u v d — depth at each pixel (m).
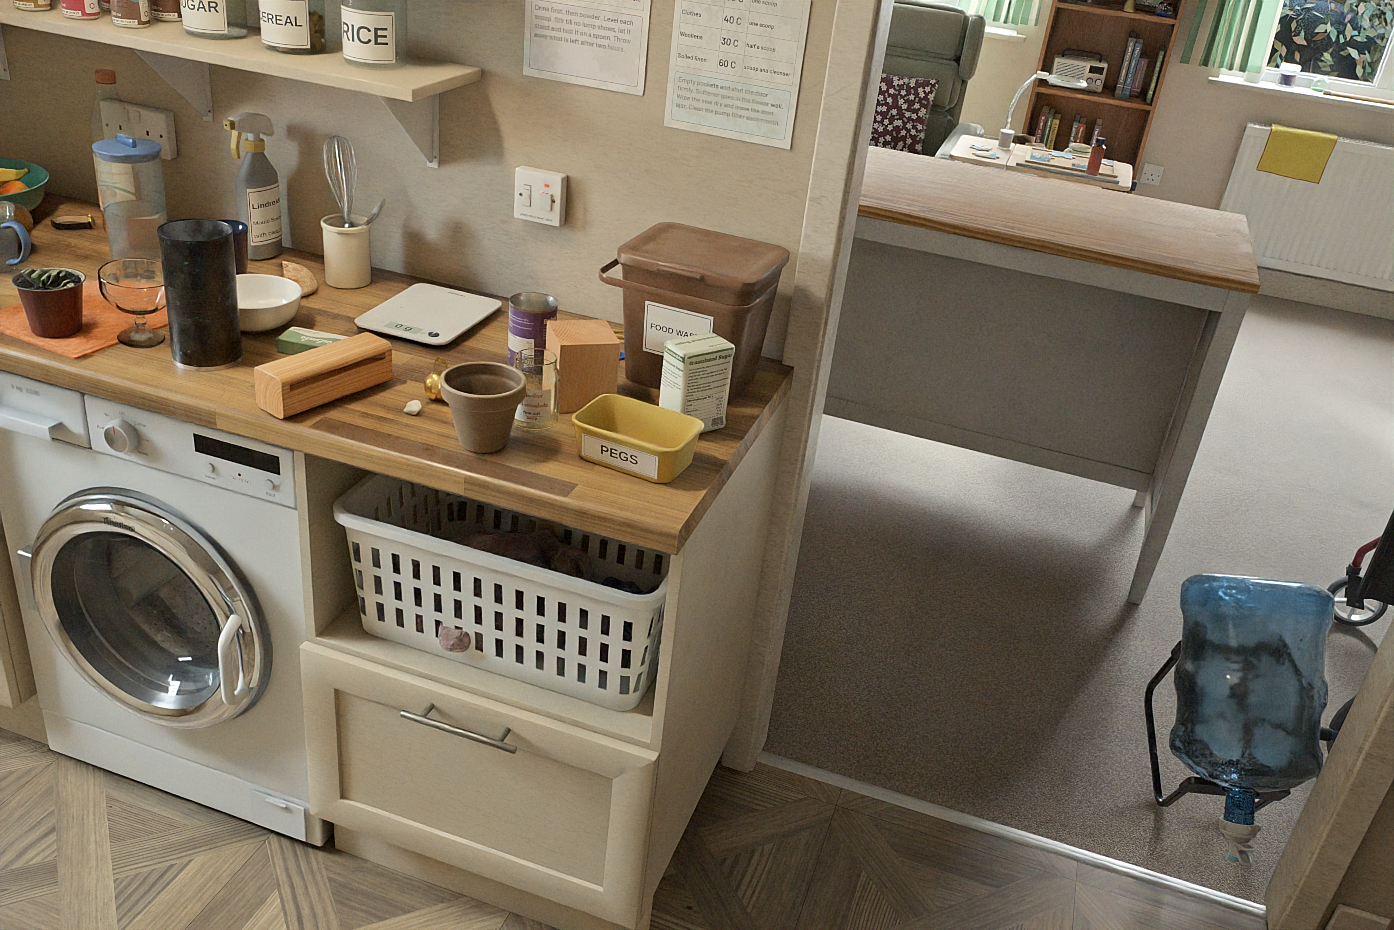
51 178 2.373
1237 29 5.079
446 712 1.826
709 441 1.746
